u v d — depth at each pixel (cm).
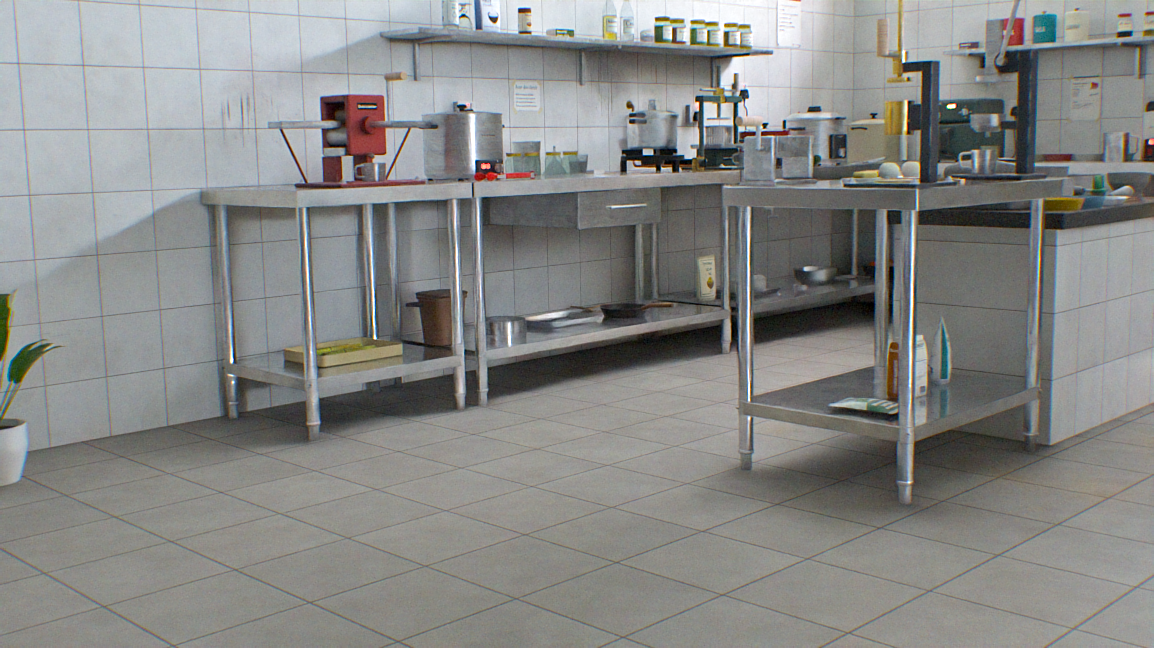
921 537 289.4
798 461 360.2
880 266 393.2
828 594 254.2
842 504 316.8
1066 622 237.1
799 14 657.2
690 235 610.3
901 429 313.3
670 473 349.9
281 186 427.1
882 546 283.5
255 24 433.8
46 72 384.7
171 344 421.9
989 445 374.5
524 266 533.8
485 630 238.8
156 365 418.7
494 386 482.2
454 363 435.0
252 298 442.2
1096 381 392.7
